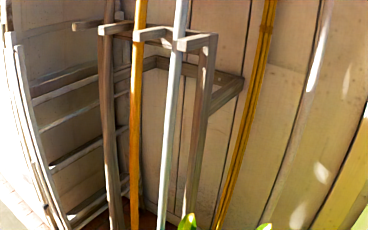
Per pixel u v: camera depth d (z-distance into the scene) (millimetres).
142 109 1017
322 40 517
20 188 1016
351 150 615
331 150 673
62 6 700
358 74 562
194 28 774
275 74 693
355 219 688
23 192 1011
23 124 661
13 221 1027
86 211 919
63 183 932
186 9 473
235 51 732
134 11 868
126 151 1105
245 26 688
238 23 695
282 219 849
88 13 798
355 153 610
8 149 895
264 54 627
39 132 667
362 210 665
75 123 911
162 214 686
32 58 675
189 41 426
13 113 705
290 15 609
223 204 814
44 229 1043
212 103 593
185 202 691
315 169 720
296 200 793
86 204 944
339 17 539
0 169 1184
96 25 605
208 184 976
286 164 625
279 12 621
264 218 687
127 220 1183
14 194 1192
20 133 730
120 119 1049
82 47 830
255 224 924
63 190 944
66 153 913
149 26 546
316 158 708
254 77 654
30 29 634
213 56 522
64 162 797
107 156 731
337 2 527
